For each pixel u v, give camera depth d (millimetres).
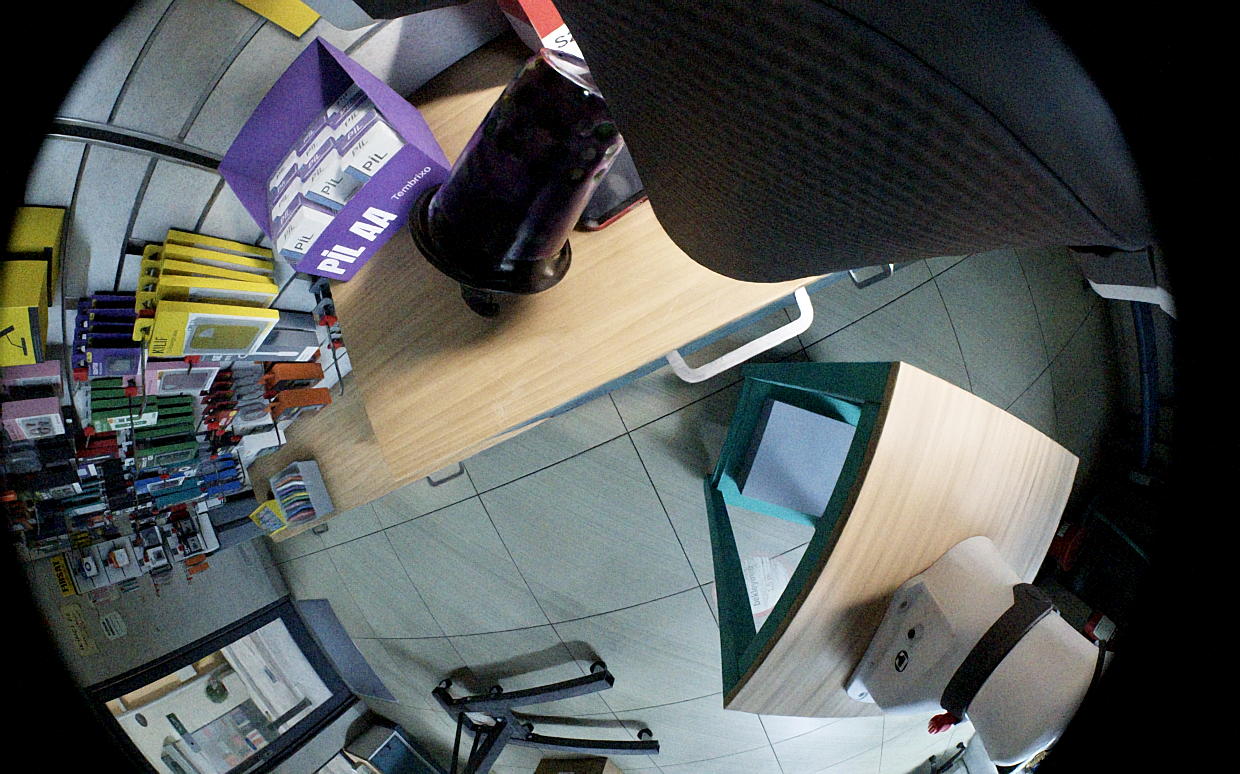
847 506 246
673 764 1151
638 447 1131
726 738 1081
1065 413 605
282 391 539
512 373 266
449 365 280
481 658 1358
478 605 1331
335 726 1390
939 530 211
